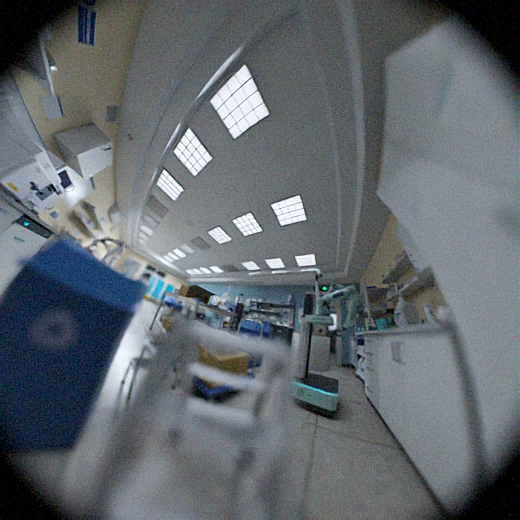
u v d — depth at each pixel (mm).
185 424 139
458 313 181
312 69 435
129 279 401
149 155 1212
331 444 342
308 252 2966
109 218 2142
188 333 313
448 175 164
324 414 633
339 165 1042
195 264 5705
